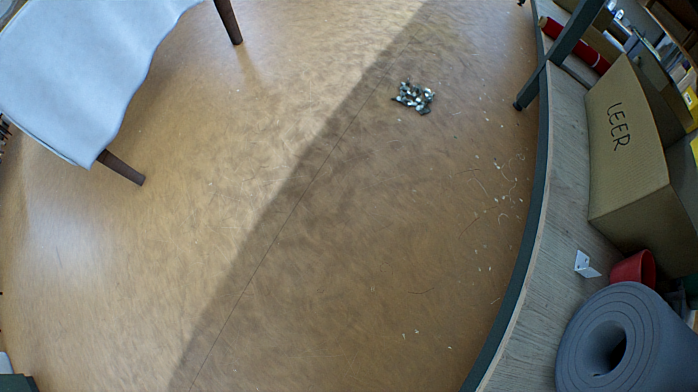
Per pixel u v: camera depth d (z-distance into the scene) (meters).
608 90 0.345
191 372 0.483
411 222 0.633
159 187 0.682
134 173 0.638
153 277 0.578
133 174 0.634
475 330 0.525
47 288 0.512
